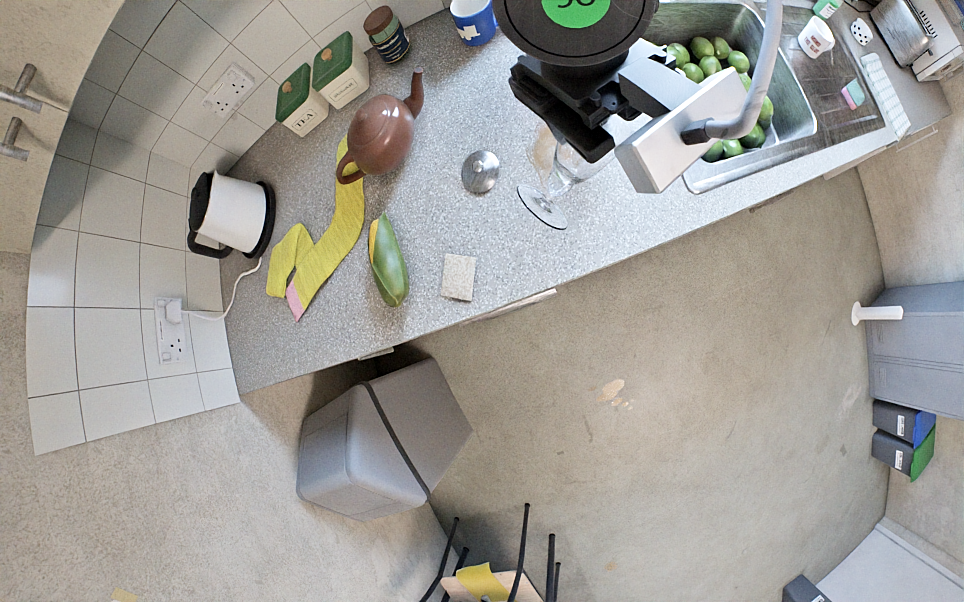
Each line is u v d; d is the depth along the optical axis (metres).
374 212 0.552
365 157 0.466
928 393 0.758
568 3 0.091
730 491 1.306
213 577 0.197
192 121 0.358
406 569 0.873
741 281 1.422
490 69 0.575
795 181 0.542
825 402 1.328
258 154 0.583
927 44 0.413
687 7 0.609
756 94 0.098
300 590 0.385
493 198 0.548
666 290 1.428
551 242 0.539
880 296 1.352
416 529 1.111
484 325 1.430
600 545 1.300
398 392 0.961
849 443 1.278
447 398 1.304
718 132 0.121
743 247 1.438
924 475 0.837
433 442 0.991
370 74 0.587
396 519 1.019
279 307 0.539
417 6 0.552
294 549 0.455
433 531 1.230
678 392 1.380
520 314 1.432
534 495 1.343
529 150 0.555
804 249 1.428
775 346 1.383
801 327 1.386
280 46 0.411
